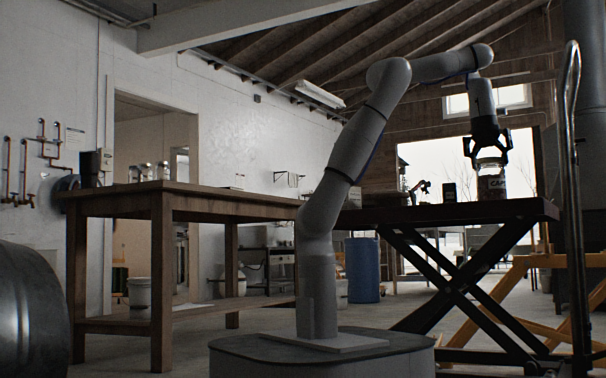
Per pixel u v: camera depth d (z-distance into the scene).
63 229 4.724
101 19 5.279
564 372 1.449
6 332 1.110
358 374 1.123
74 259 2.825
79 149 4.931
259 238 6.534
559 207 4.246
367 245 5.636
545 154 4.582
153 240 2.587
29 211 4.460
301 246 1.383
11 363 1.107
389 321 4.098
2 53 4.367
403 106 9.883
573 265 1.367
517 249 9.270
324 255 1.336
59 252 4.672
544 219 1.775
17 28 4.499
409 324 1.608
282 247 6.723
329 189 1.345
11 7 4.467
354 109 9.592
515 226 1.496
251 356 1.165
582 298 1.641
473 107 1.580
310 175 8.769
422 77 1.526
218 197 2.999
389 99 1.406
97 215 2.995
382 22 7.409
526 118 8.888
